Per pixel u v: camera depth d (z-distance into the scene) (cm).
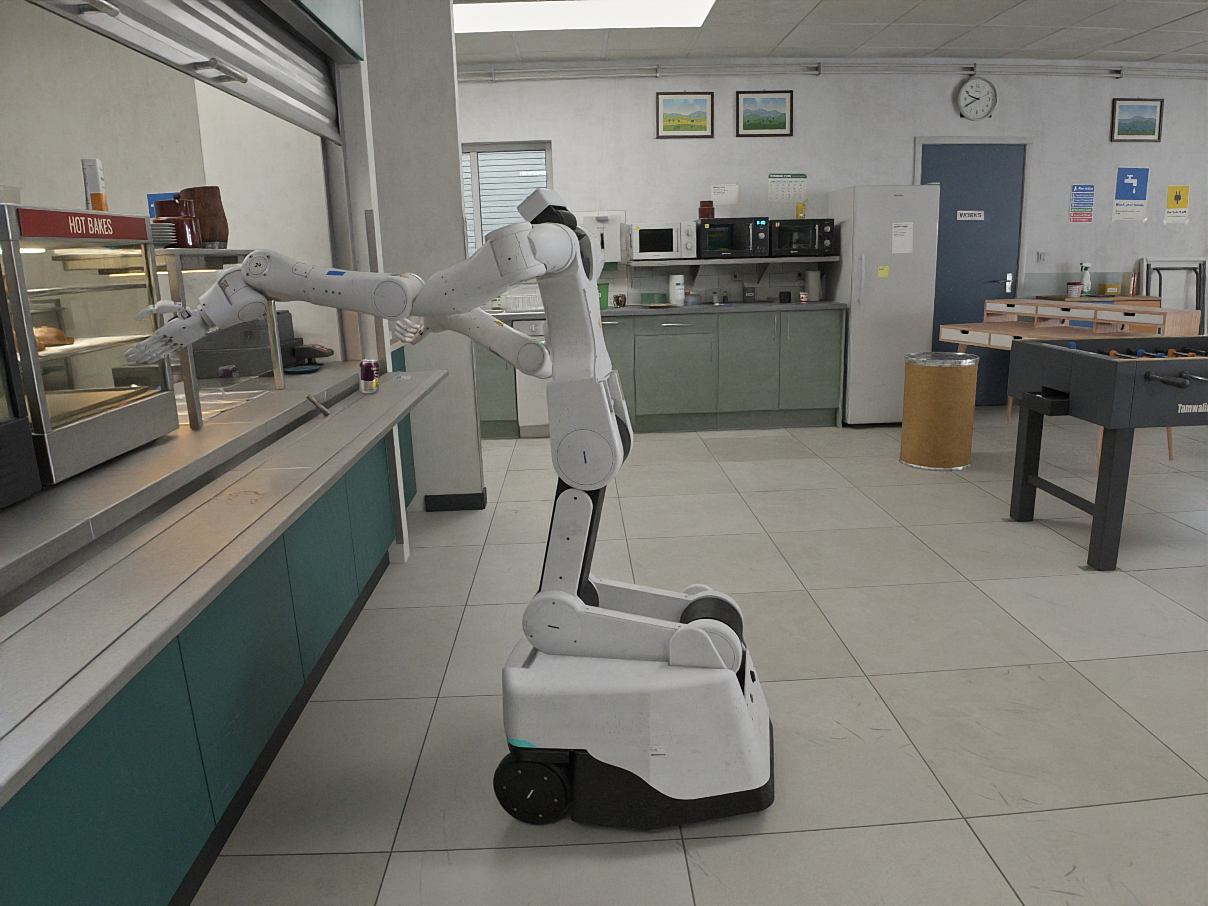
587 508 179.6
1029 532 357.8
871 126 589.2
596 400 169.7
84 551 125.7
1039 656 248.6
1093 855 164.0
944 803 183.7
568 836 178.5
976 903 153.7
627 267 606.7
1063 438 530.2
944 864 164.7
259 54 222.9
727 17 472.5
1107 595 289.5
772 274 611.9
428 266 389.3
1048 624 269.5
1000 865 163.3
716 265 608.8
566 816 185.2
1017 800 183.0
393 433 334.7
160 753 145.9
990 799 184.0
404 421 392.8
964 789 188.2
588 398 169.9
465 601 306.5
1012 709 220.4
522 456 529.2
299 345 315.5
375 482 315.1
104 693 84.0
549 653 186.6
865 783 192.5
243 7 217.1
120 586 111.7
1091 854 164.3
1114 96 589.2
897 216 541.6
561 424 172.5
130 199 375.9
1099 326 480.0
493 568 338.5
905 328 560.3
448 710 231.4
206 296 160.3
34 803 110.1
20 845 106.3
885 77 581.1
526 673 176.8
